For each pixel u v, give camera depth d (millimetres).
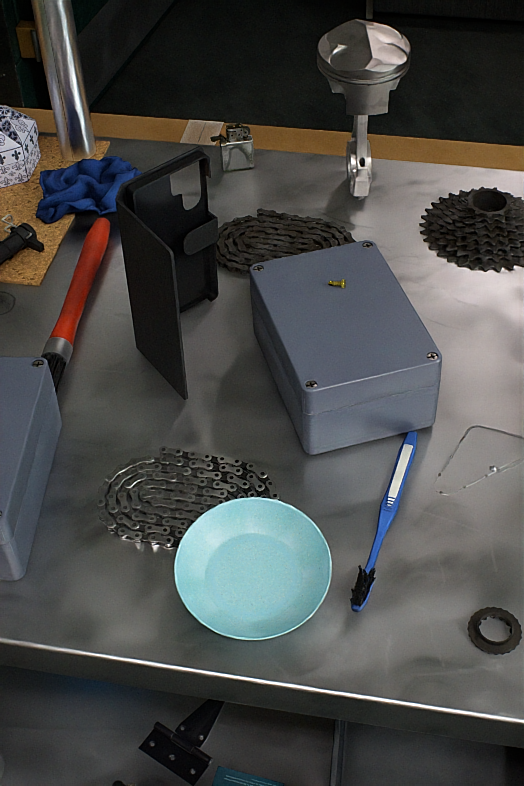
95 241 1085
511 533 853
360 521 867
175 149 1227
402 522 865
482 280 1057
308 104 2839
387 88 1024
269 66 2976
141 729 1461
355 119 1109
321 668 780
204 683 790
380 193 1158
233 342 1011
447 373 974
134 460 909
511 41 3023
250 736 1448
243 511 847
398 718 773
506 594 816
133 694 1496
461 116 2776
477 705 755
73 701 1492
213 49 3049
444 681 769
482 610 804
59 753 1441
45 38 1103
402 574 831
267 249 1091
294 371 872
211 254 1016
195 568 826
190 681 792
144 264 895
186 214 969
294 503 881
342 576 832
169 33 3120
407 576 830
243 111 2827
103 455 923
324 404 868
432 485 889
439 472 898
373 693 765
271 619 804
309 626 804
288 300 932
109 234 1127
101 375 988
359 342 891
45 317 1044
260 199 1158
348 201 1150
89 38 2734
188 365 993
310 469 905
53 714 1480
